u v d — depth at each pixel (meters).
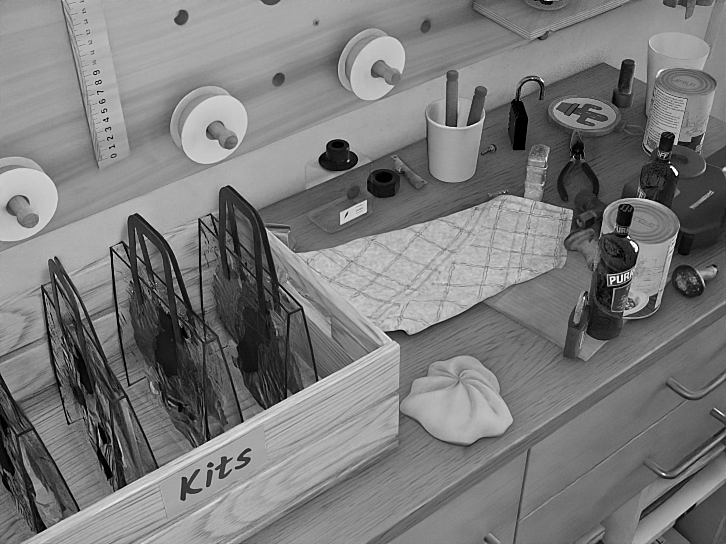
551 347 0.961
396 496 0.821
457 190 1.175
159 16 0.892
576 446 0.984
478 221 1.092
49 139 0.887
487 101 1.319
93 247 1.031
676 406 1.117
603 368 0.937
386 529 0.797
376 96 1.068
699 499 1.457
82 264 1.033
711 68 1.655
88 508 0.658
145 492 0.677
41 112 0.868
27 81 0.843
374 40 1.019
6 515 0.798
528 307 1.001
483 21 1.173
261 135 1.047
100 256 1.043
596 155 1.234
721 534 1.825
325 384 0.748
